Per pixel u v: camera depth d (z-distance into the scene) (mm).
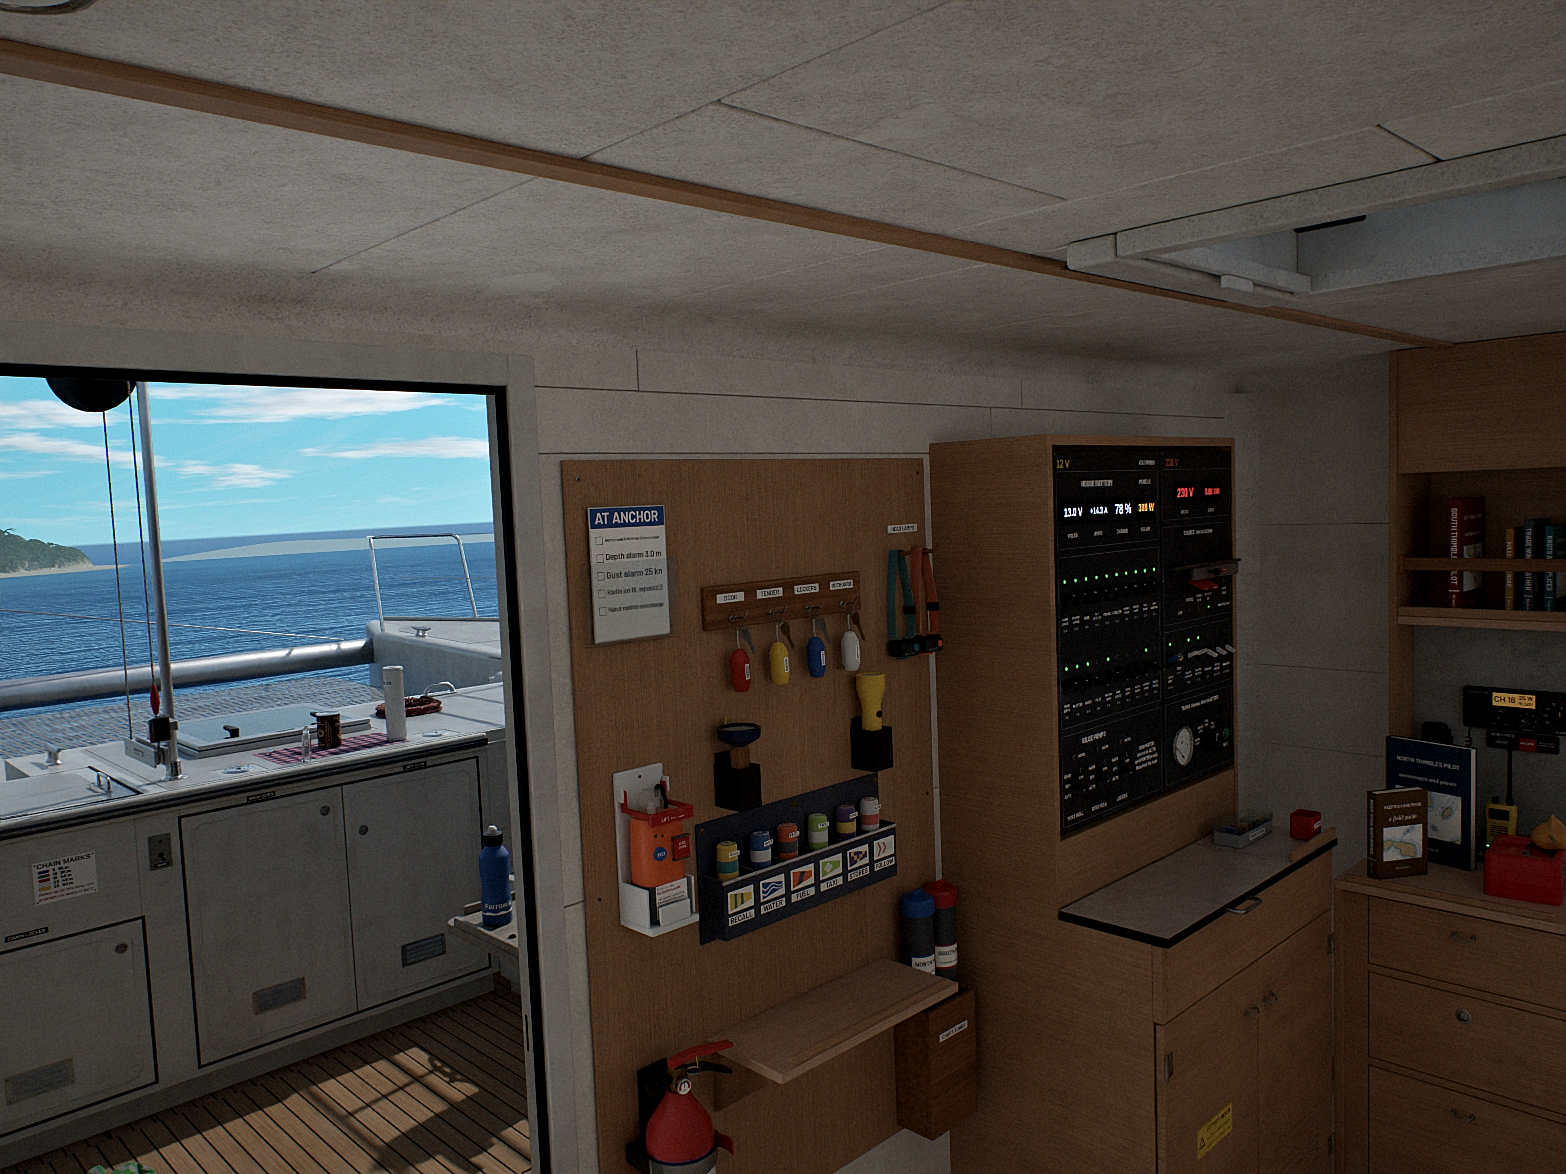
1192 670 2606
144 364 1348
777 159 1032
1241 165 1113
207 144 929
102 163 966
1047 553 2188
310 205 1121
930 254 1466
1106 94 897
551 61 786
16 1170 3098
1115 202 1237
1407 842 2625
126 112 850
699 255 1417
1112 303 1915
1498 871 2477
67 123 868
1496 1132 2455
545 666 1740
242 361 1424
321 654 7765
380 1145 3139
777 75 835
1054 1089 2278
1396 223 1624
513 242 1309
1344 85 898
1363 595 3129
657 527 1857
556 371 1745
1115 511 2347
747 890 1958
